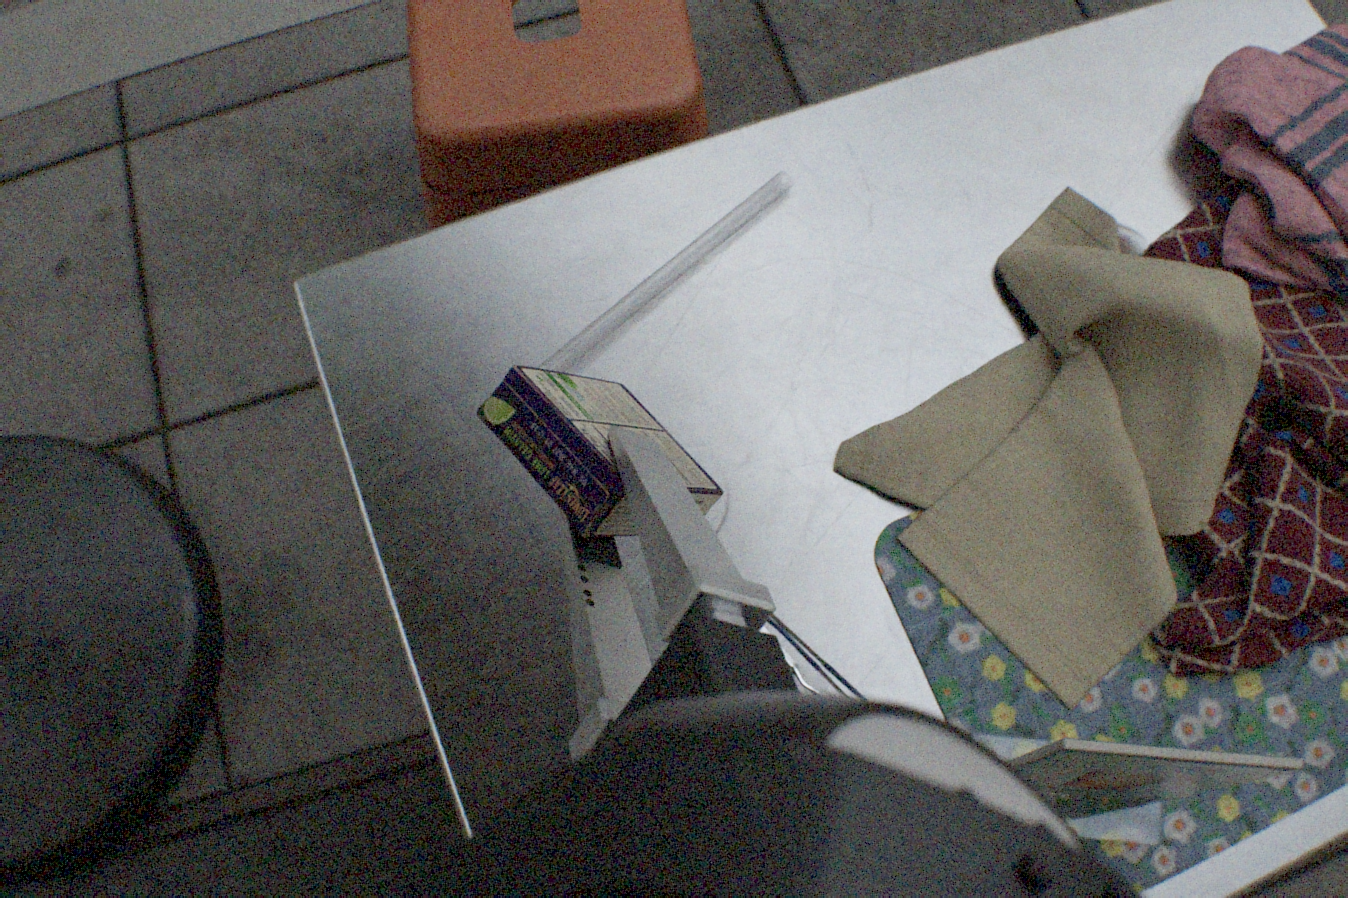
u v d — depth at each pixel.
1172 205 0.703
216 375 1.274
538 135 0.995
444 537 0.635
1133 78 0.736
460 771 0.593
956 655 0.608
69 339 1.292
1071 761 0.466
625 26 1.023
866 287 0.684
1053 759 0.466
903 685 0.606
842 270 0.688
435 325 0.678
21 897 1.084
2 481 1.160
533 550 0.632
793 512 0.638
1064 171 0.711
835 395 0.661
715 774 0.138
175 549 1.143
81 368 1.280
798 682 0.607
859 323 0.676
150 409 1.262
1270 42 0.748
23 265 1.327
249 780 1.126
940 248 0.692
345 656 1.167
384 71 1.410
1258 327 0.596
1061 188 0.707
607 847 0.135
